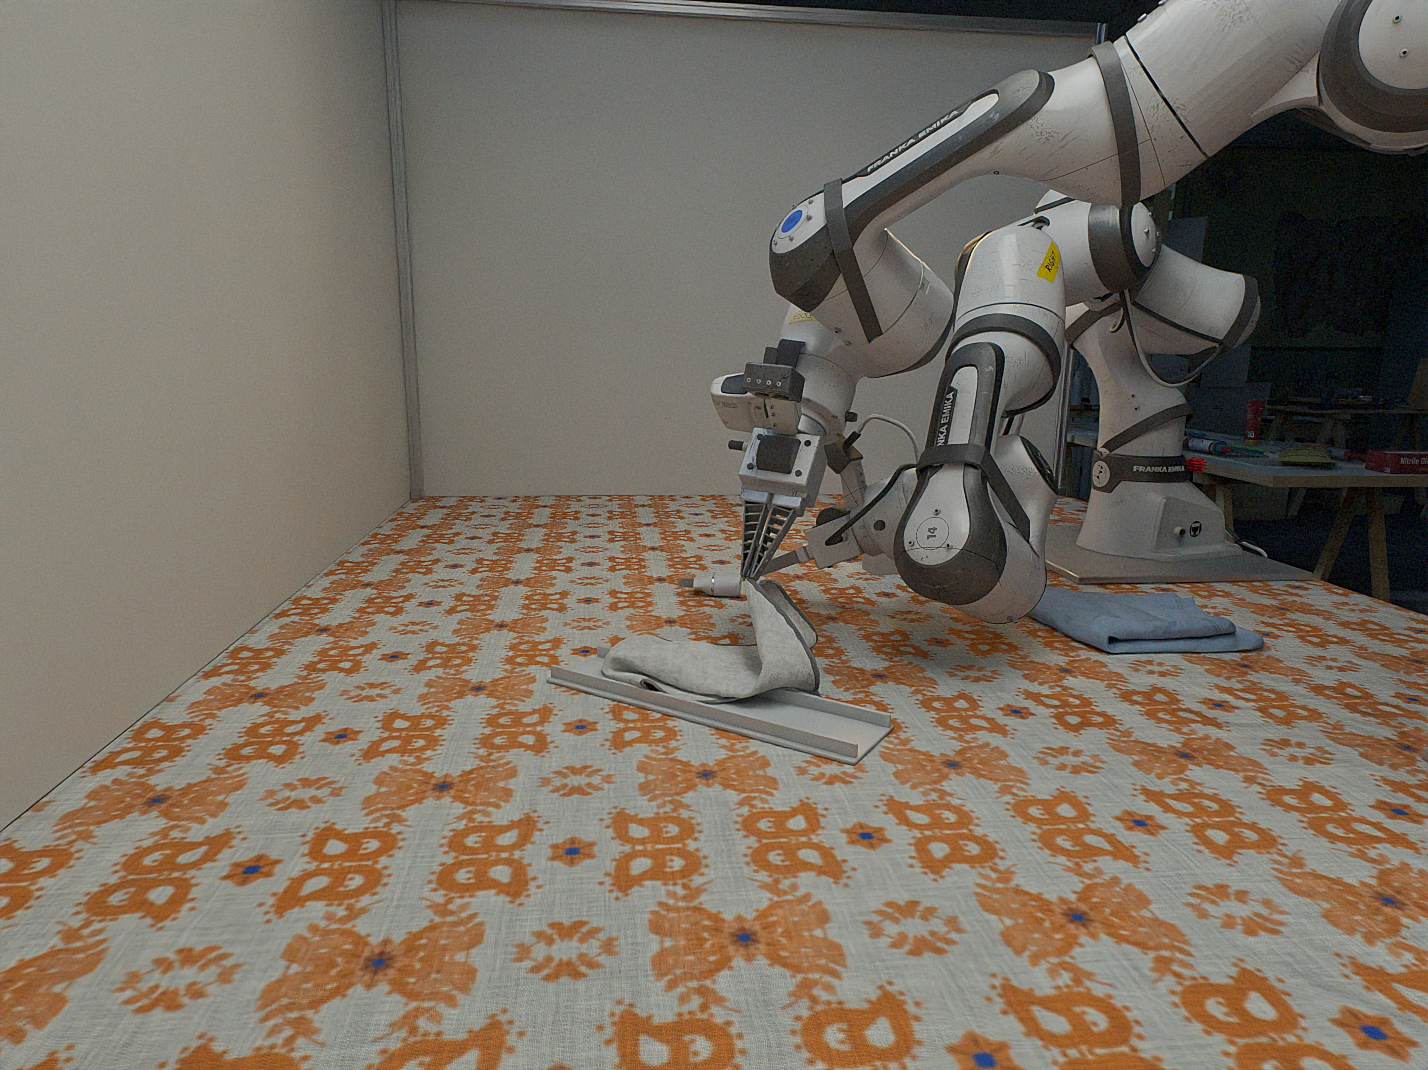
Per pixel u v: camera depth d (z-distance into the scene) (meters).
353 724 0.719
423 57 1.598
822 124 1.700
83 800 0.600
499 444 1.750
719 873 0.524
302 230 1.127
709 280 1.734
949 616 1.027
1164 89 0.634
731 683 0.763
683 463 1.801
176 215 0.797
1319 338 10.220
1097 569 1.210
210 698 0.768
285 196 1.069
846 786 0.629
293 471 1.081
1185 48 0.623
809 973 0.443
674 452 1.794
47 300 0.613
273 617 0.989
